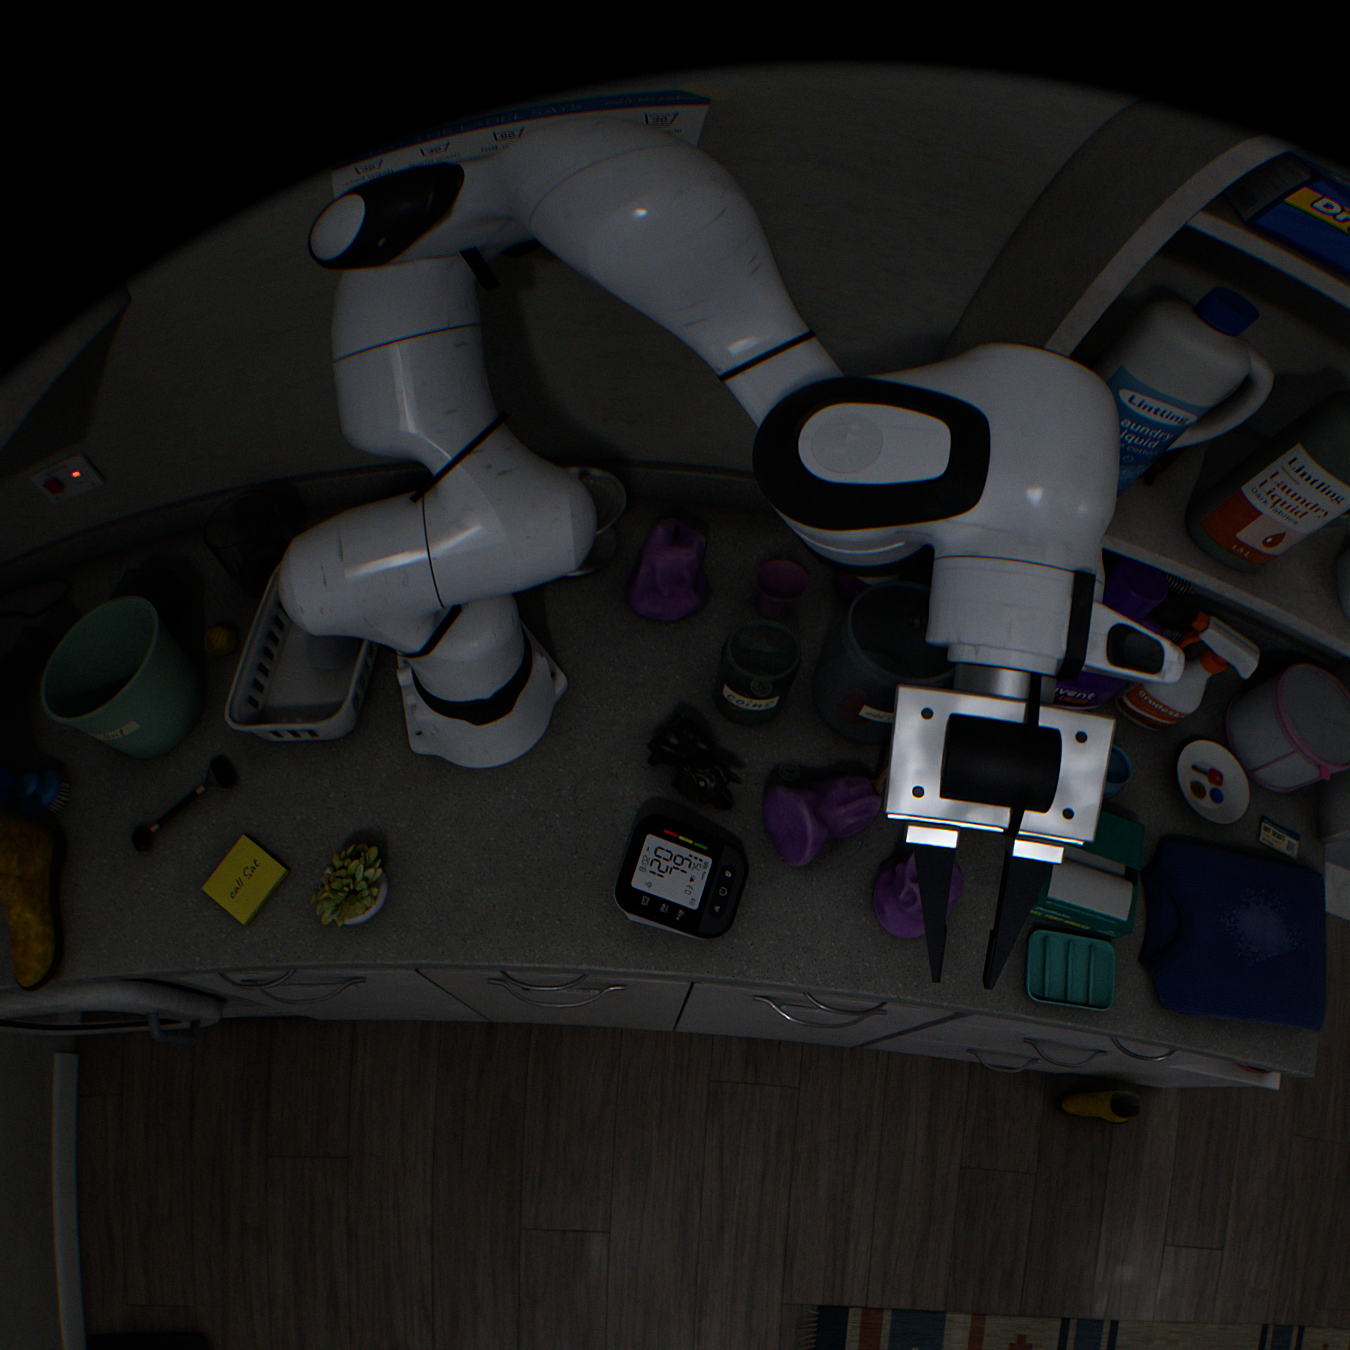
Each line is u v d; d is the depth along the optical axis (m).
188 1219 1.600
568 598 0.758
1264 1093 2.114
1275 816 1.005
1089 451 0.264
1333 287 0.173
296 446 0.518
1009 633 0.329
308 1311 1.713
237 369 0.342
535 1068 1.718
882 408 0.251
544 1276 1.820
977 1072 1.932
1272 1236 2.216
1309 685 0.887
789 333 0.282
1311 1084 2.143
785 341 0.286
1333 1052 2.138
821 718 0.860
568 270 0.346
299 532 0.643
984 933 0.961
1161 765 0.956
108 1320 1.592
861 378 0.249
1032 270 0.294
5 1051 1.183
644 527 0.750
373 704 0.741
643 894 0.817
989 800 0.391
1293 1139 2.166
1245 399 0.342
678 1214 1.857
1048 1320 2.108
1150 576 0.622
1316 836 1.025
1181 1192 2.120
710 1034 1.784
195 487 0.521
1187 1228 2.147
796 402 0.256
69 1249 1.501
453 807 0.797
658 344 0.476
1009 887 0.443
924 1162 1.953
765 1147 1.866
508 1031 1.687
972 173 0.225
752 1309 1.941
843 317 0.443
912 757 0.387
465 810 0.801
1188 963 0.996
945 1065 1.912
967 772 0.374
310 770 0.744
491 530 0.433
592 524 0.473
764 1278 1.931
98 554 0.549
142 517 0.521
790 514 0.304
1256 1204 2.182
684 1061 1.785
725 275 0.229
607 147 0.114
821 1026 1.183
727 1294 1.921
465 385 0.328
